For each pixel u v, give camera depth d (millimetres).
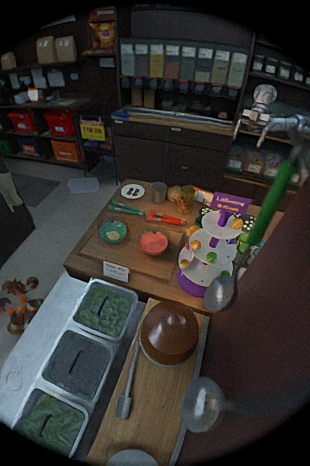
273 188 185
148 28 1710
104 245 874
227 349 395
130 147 2201
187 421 246
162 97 2184
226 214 518
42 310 728
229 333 416
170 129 1917
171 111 2077
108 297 642
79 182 2627
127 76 1785
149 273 768
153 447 424
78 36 1932
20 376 578
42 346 645
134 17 1653
